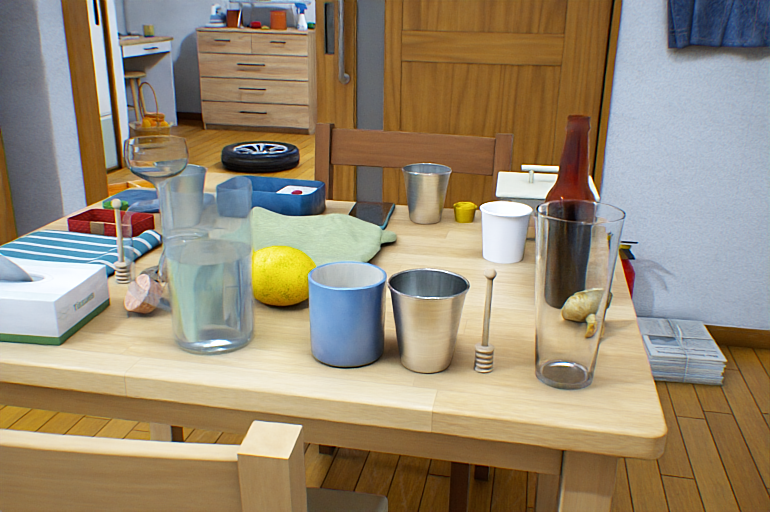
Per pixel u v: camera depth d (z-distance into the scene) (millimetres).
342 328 755
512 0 2280
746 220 2333
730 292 2413
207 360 785
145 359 785
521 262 1089
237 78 5916
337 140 1601
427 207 1244
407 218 1293
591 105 2328
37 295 808
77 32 2595
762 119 2233
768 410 2081
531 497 1701
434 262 1083
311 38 5796
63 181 2756
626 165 2349
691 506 1683
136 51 5536
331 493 978
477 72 2366
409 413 707
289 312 906
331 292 743
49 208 2803
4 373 785
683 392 2166
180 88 6470
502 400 717
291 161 4754
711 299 2432
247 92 5917
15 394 856
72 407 847
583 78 2307
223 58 5867
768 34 2108
